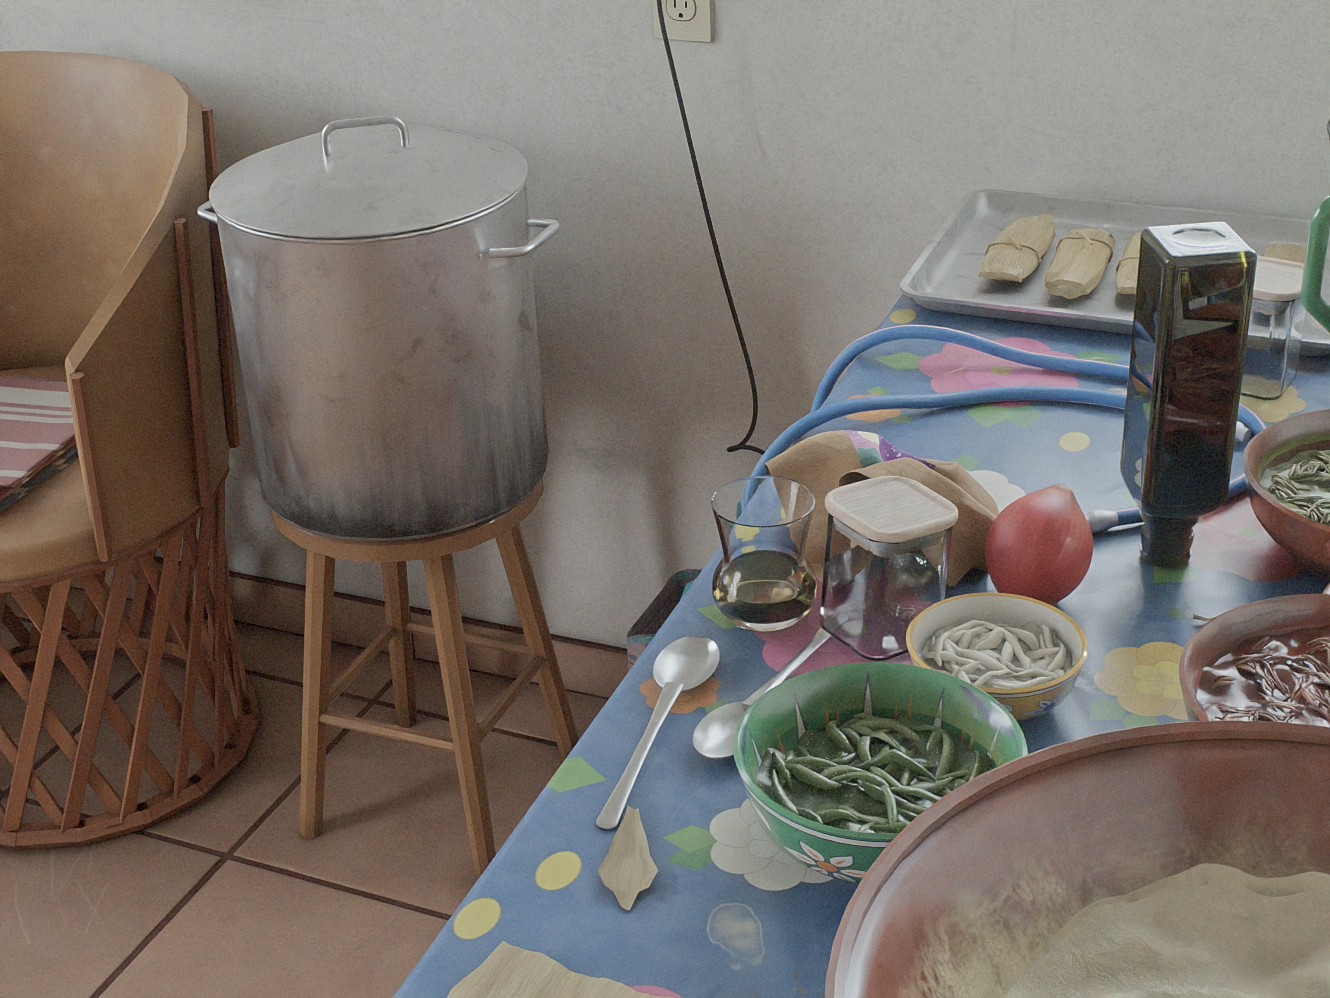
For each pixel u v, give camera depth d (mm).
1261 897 913
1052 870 901
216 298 2216
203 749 2344
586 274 2208
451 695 2101
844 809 1027
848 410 1493
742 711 1164
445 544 1996
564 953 993
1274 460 1344
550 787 1117
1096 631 1237
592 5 2043
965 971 859
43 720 2197
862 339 1612
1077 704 1168
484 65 2129
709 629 1258
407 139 1930
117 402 2019
